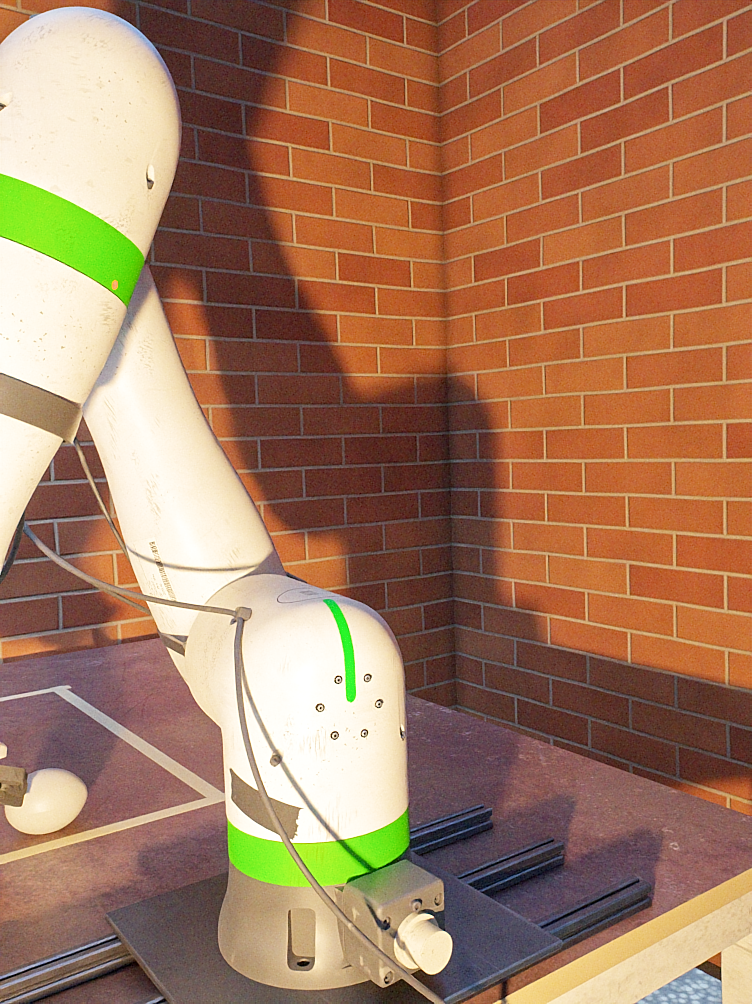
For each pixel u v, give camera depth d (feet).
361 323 7.248
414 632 7.709
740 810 5.829
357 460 7.277
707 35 5.624
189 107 6.296
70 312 1.703
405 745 2.124
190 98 6.298
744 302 5.546
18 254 1.639
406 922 1.888
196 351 6.395
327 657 1.941
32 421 1.695
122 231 1.759
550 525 6.971
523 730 7.380
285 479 6.877
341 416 7.166
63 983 2.126
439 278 7.722
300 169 6.852
